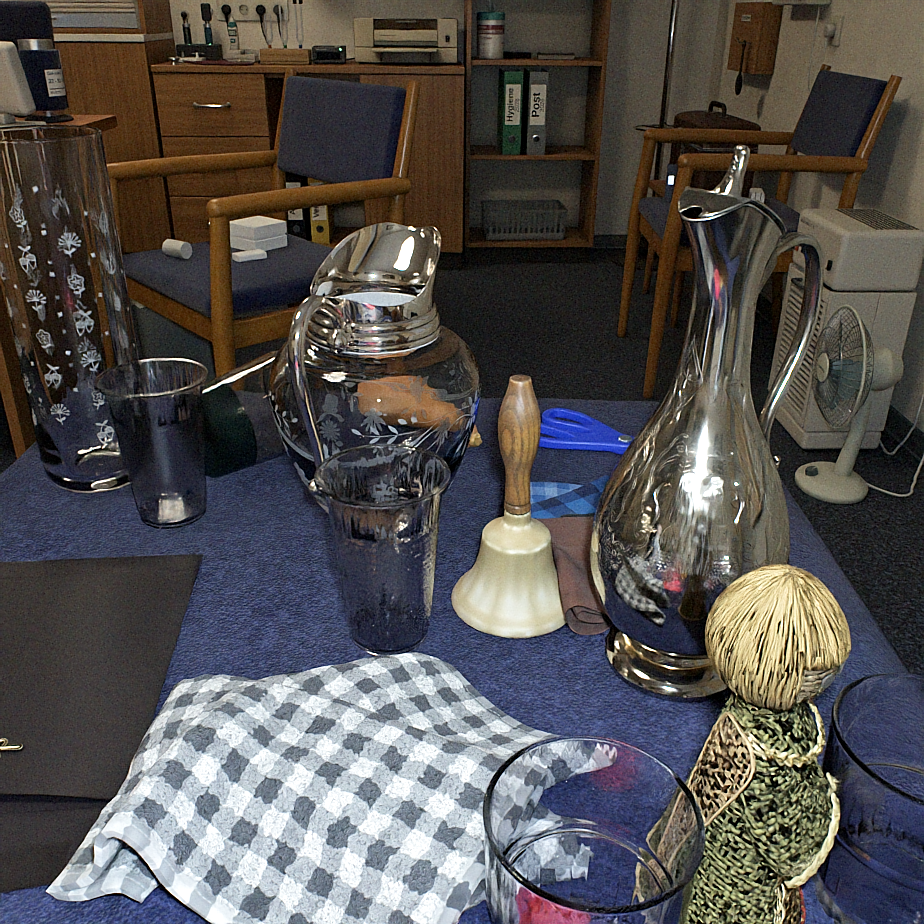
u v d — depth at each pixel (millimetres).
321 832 392
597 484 720
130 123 3513
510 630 561
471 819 391
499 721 490
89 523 681
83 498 720
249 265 2032
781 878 362
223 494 726
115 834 367
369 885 376
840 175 2688
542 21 3782
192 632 567
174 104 3488
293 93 2217
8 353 1920
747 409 451
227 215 1712
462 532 677
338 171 2107
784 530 468
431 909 361
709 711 502
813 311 485
